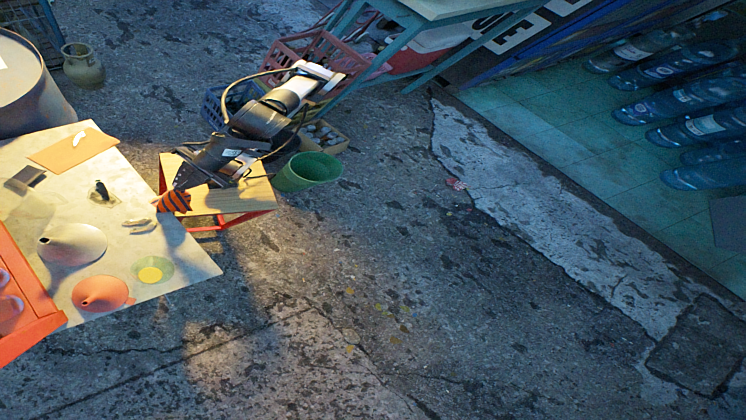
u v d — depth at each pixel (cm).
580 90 198.9
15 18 142.4
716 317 141.6
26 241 63.9
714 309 143.1
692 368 131.7
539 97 194.1
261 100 36.4
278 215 149.7
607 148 180.1
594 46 181.8
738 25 182.2
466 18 111.1
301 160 141.3
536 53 151.3
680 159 180.0
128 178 71.3
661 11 151.3
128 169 72.2
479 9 103.0
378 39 207.6
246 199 75.0
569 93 197.2
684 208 165.9
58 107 81.1
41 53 173.0
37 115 74.1
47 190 68.8
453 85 184.9
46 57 172.0
